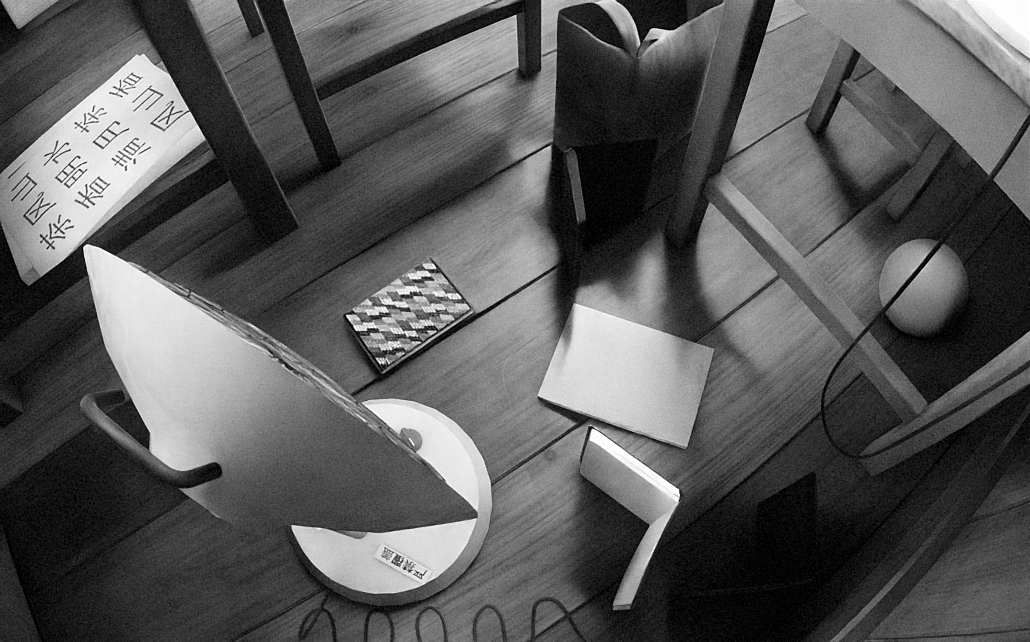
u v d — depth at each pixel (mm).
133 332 332
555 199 1038
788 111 1115
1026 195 410
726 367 899
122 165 1068
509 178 1060
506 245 1003
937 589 433
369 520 391
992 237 980
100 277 345
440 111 1134
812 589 748
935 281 789
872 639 462
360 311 943
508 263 988
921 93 463
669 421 855
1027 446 516
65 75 1290
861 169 1052
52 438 879
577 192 824
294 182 1079
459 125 1117
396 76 1183
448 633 753
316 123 979
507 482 841
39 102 1256
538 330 937
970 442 735
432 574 755
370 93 1165
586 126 984
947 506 536
